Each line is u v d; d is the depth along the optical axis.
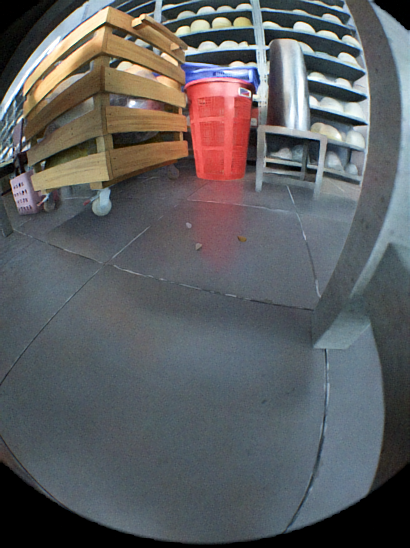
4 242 0.475
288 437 0.102
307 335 0.211
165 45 0.450
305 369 0.170
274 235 0.446
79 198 0.869
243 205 0.628
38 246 0.431
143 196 0.763
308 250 0.387
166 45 0.456
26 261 0.362
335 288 0.170
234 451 0.098
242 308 0.262
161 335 0.225
